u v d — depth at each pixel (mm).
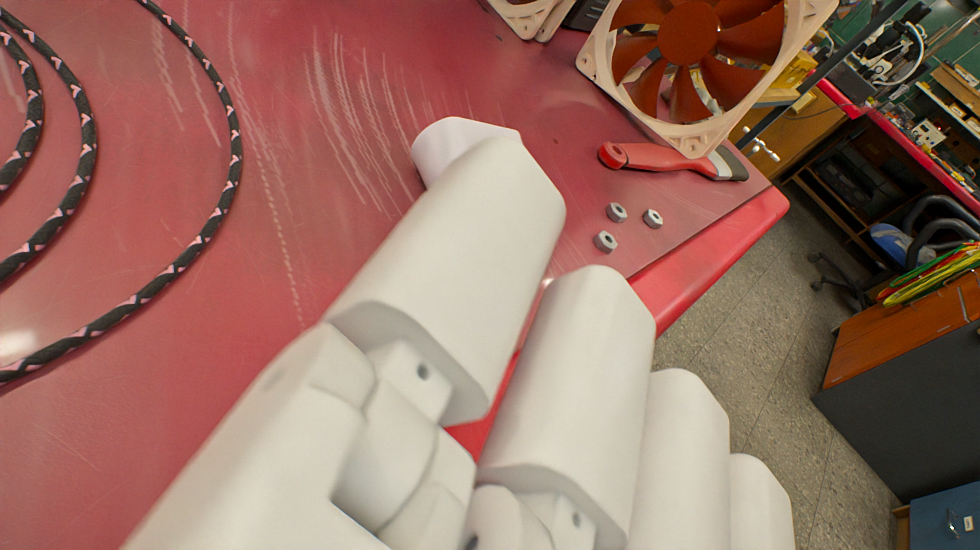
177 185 141
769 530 67
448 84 261
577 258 226
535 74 333
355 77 220
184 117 157
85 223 121
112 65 154
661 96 465
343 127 195
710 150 358
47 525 87
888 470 1992
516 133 204
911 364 1860
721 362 1912
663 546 52
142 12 175
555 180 259
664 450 60
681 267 275
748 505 69
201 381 114
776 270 2816
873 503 1878
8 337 100
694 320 1996
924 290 2166
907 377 1877
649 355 59
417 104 233
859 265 3818
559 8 357
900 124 3226
